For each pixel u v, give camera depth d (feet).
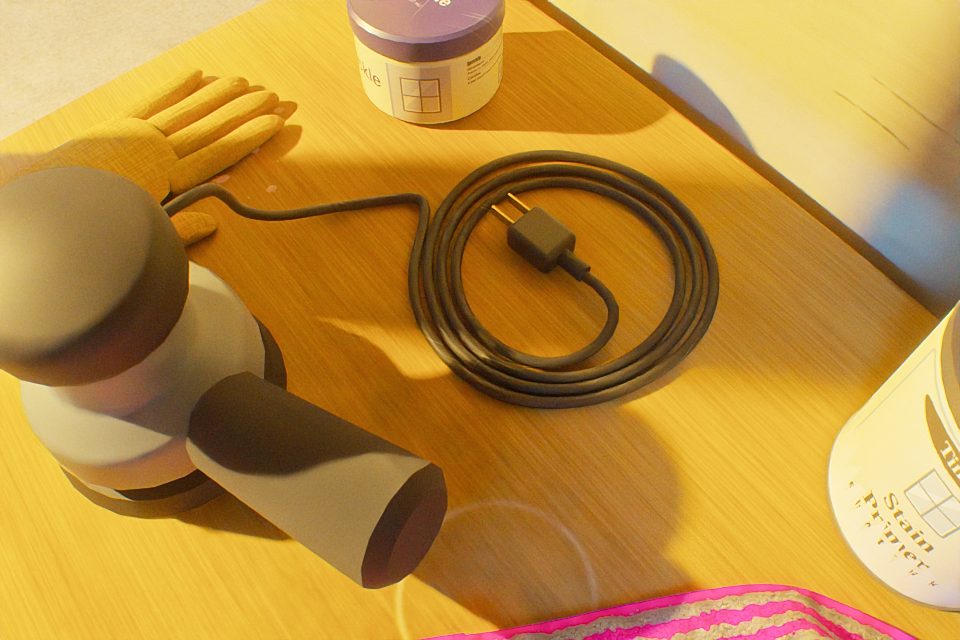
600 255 1.398
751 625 1.019
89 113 1.626
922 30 1.205
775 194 1.466
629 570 1.108
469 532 1.143
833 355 1.282
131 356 0.890
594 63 1.665
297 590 1.102
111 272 0.863
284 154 1.543
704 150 1.527
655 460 1.194
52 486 1.187
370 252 1.411
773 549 1.117
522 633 1.043
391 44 1.392
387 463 0.945
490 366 1.286
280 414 1.006
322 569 1.117
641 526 1.141
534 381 1.259
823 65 1.415
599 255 1.398
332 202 1.475
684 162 1.511
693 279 1.349
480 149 1.537
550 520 1.149
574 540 1.133
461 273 1.383
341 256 1.408
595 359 1.288
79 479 1.153
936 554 0.940
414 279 1.356
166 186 1.451
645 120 1.572
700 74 1.700
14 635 1.066
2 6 3.244
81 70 2.979
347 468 0.940
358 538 0.903
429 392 1.263
